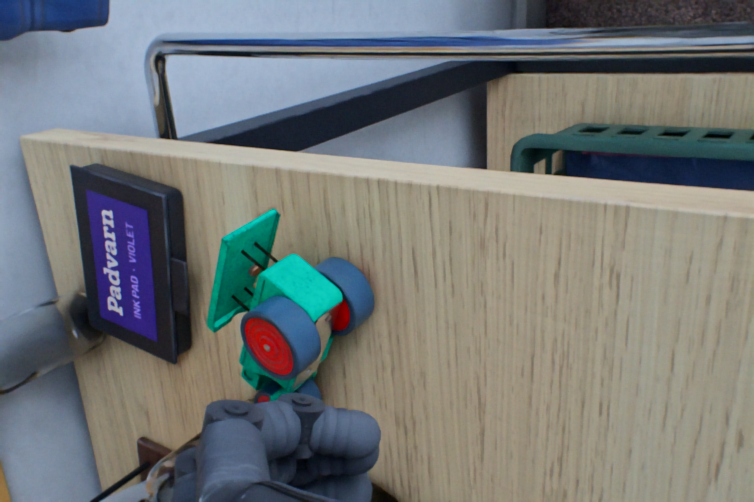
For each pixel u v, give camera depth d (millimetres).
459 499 359
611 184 288
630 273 275
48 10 418
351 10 741
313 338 309
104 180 396
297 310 309
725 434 277
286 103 677
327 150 740
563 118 907
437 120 925
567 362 301
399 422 363
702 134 789
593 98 880
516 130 944
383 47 381
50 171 446
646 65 855
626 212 268
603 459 308
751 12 998
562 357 302
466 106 987
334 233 344
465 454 347
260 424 145
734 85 800
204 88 591
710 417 278
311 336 308
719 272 258
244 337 321
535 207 286
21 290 485
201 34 449
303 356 306
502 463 337
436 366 339
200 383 439
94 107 510
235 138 533
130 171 407
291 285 318
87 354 493
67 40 488
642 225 266
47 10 417
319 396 373
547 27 1141
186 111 579
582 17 1109
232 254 327
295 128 588
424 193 311
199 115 590
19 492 507
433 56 370
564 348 300
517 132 944
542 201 283
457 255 312
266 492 113
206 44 445
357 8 749
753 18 999
